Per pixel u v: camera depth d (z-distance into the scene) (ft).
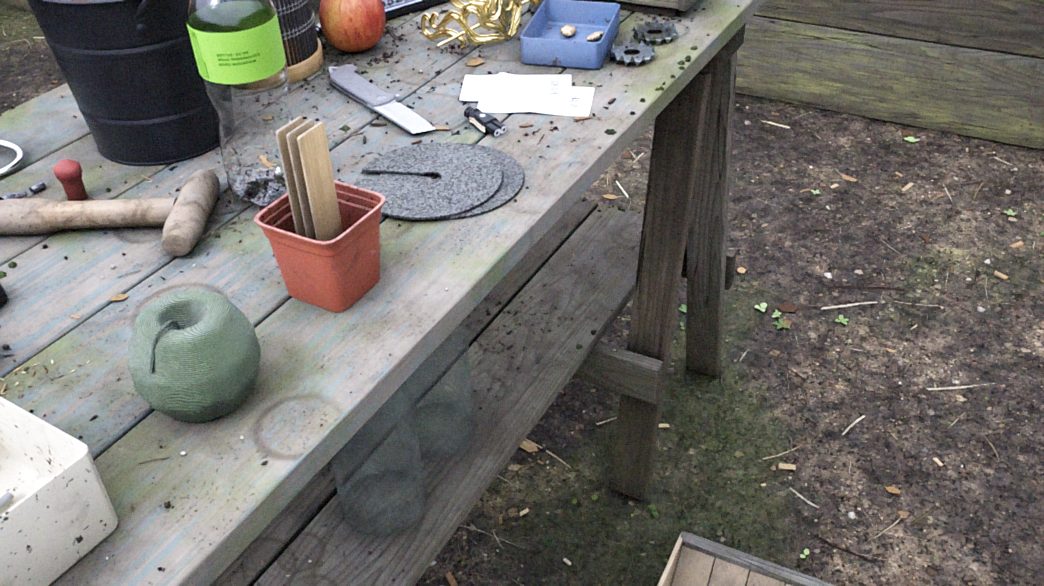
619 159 7.904
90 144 2.928
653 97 3.060
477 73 3.250
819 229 6.976
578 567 4.718
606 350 4.595
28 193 2.706
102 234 2.526
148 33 2.559
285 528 3.712
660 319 4.506
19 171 2.808
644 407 4.755
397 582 3.496
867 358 5.855
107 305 2.293
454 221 2.520
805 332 6.065
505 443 4.027
